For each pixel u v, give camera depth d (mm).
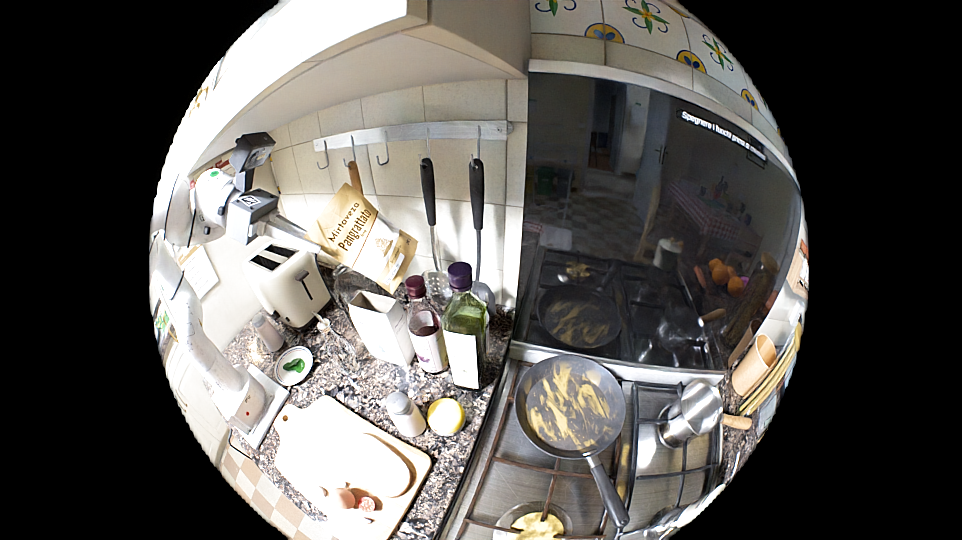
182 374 501
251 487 547
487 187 443
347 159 502
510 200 443
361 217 377
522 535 247
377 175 503
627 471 330
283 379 445
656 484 282
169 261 207
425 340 423
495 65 197
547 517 273
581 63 222
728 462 195
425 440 385
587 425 400
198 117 133
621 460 354
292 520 506
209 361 255
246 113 133
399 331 462
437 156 437
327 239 338
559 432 396
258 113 164
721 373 396
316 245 316
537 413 433
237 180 238
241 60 77
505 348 554
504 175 420
